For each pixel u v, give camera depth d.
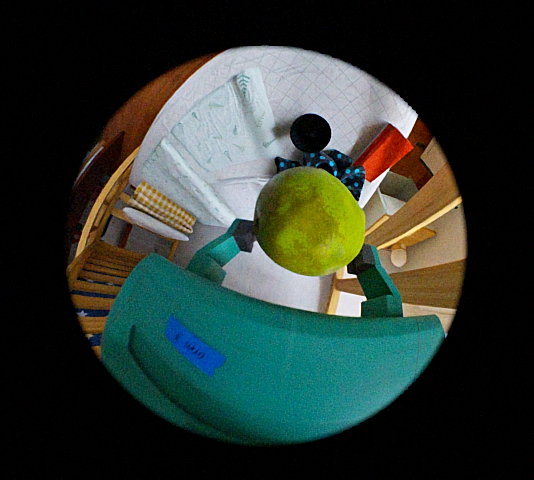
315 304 0.641
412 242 0.341
